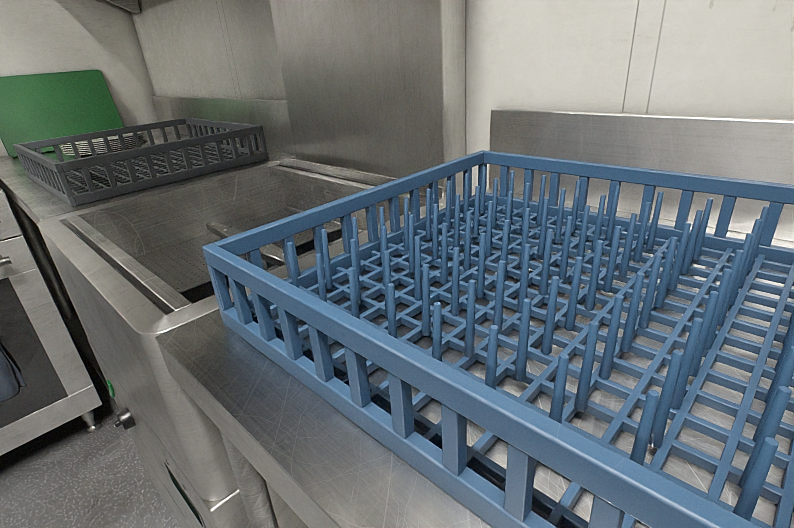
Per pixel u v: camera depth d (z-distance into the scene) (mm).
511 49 758
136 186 1042
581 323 442
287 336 377
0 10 1547
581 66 690
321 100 1046
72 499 1315
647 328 409
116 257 685
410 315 467
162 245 1042
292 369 393
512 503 242
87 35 1735
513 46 754
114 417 1614
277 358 409
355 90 954
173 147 1080
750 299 449
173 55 1682
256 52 1292
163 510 1262
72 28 1697
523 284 433
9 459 1470
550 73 727
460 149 880
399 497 285
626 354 396
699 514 167
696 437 311
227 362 426
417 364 257
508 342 406
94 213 927
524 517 242
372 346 284
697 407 335
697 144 606
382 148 960
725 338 392
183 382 455
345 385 352
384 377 391
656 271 386
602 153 698
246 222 1169
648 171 578
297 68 1067
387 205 954
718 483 266
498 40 769
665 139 631
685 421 314
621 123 664
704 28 571
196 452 561
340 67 961
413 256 535
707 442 307
